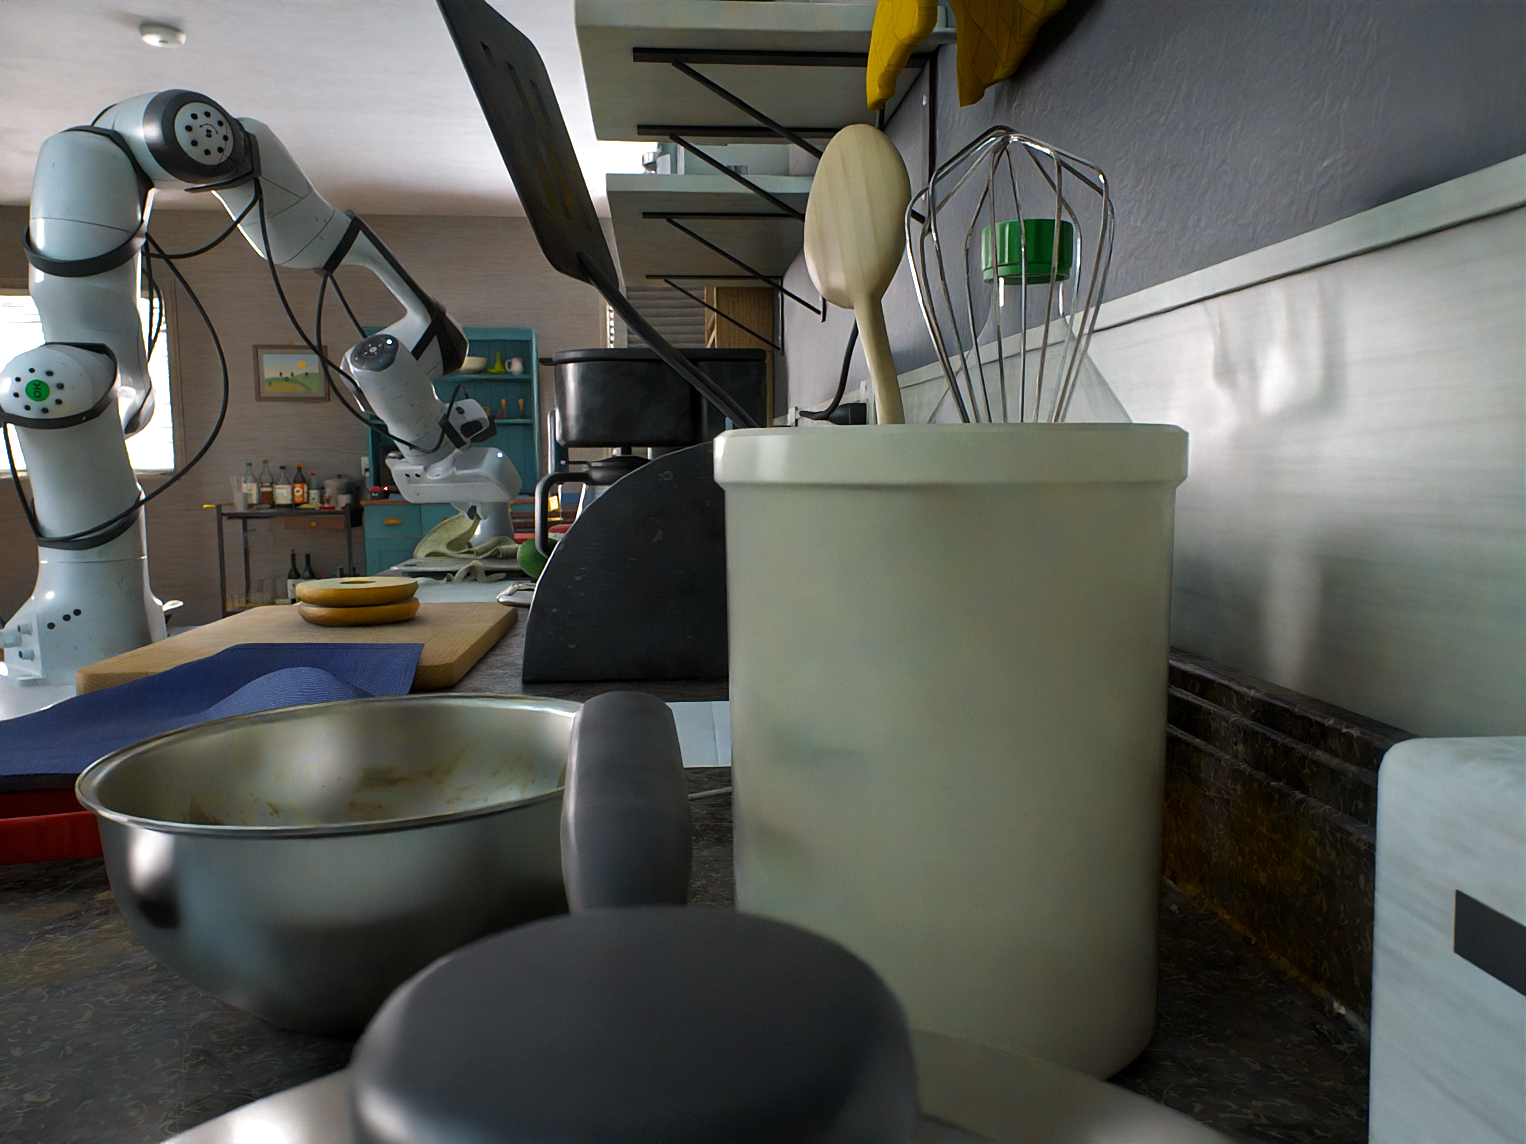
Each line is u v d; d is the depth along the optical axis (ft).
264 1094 1.016
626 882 0.672
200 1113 0.990
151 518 23.012
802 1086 0.239
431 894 0.997
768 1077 0.241
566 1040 0.255
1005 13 2.083
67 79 14.979
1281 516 1.339
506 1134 0.226
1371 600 1.176
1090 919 0.978
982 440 0.902
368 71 14.570
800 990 0.279
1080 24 1.942
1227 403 1.460
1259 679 1.381
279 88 15.245
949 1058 0.477
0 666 4.761
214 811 1.319
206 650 3.008
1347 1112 0.978
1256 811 1.271
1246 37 1.409
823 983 0.283
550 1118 0.228
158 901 1.003
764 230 5.120
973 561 0.921
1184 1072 1.037
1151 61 1.671
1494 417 1.005
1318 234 1.240
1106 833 0.979
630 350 3.812
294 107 16.046
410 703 1.463
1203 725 1.416
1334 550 1.238
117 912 1.431
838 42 2.832
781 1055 0.249
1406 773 0.776
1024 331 1.314
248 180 4.875
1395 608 1.139
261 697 2.291
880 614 0.941
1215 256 1.487
